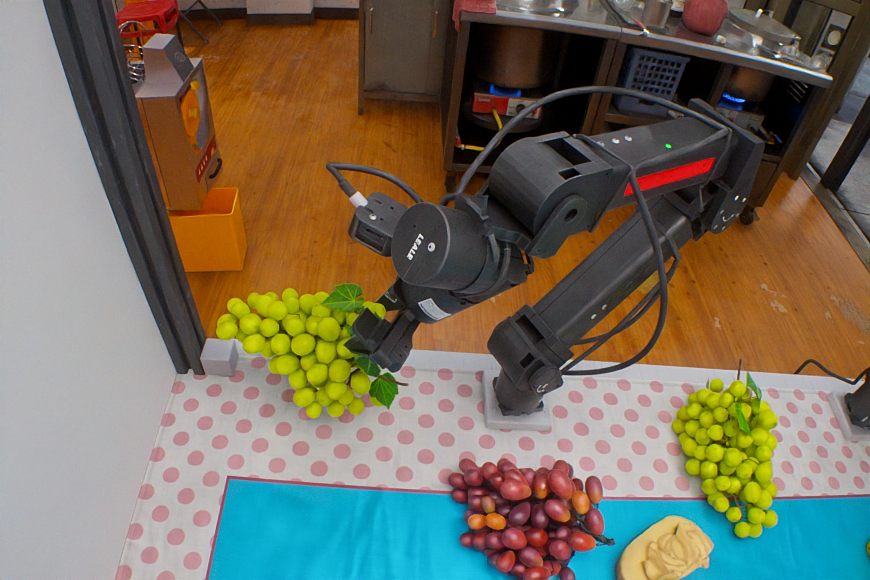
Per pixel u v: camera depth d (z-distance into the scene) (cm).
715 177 47.9
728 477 60.5
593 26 167.5
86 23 36.2
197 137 183.3
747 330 187.0
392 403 71.0
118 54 41.0
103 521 52.9
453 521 61.2
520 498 55.0
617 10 175.6
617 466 66.0
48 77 37.6
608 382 74.1
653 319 188.2
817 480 64.6
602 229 219.0
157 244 54.5
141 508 60.6
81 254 46.4
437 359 76.0
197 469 64.1
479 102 212.8
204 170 174.5
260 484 63.2
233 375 72.6
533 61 191.9
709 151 44.0
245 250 201.4
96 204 48.1
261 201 222.2
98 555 51.7
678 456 67.0
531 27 170.4
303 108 273.8
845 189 261.3
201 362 70.7
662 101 44.4
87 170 45.7
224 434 67.3
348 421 69.1
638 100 190.2
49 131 39.0
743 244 219.5
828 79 166.9
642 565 54.8
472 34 228.2
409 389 72.4
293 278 194.3
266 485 63.2
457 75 187.5
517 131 214.8
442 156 224.8
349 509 61.8
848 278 210.8
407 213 40.9
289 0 341.2
